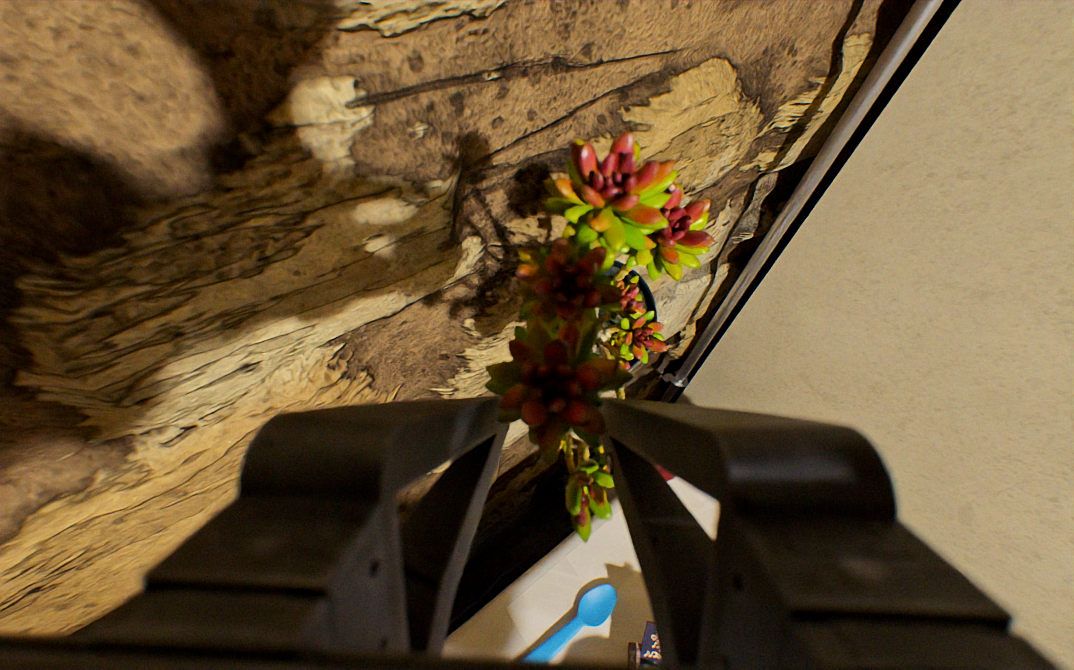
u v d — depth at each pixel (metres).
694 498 0.569
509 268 0.336
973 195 0.380
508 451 0.680
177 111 0.146
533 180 0.279
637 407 0.084
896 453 0.551
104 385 0.177
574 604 0.486
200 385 0.210
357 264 0.214
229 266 0.175
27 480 0.208
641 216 0.107
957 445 0.485
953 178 0.386
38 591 0.234
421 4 0.156
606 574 0.507
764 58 0.354
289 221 0.178
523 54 0.211
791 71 0.390
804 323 0.576
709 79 0.302
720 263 0.649
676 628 0.067
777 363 0.643
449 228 0.235
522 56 0.212
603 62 0.247
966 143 0.368
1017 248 0.372
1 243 0.141
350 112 0.169
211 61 0.144
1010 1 0.315
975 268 0.401
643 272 0.467
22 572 0.220
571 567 0.510
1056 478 0.423
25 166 0.140
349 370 0.292
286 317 0.212
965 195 0.384
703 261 0.569
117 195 0.146
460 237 0.265
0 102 0.124
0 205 0.138
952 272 0.417
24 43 0.120
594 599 0.486
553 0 0.203
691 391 0.851
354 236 0.202
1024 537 0.471
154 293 0.164
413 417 0.060
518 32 0.202
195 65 0.144
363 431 0.053
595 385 0.089
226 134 0.150
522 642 0.462
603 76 0.258
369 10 0.148
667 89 0.287
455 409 0.075
